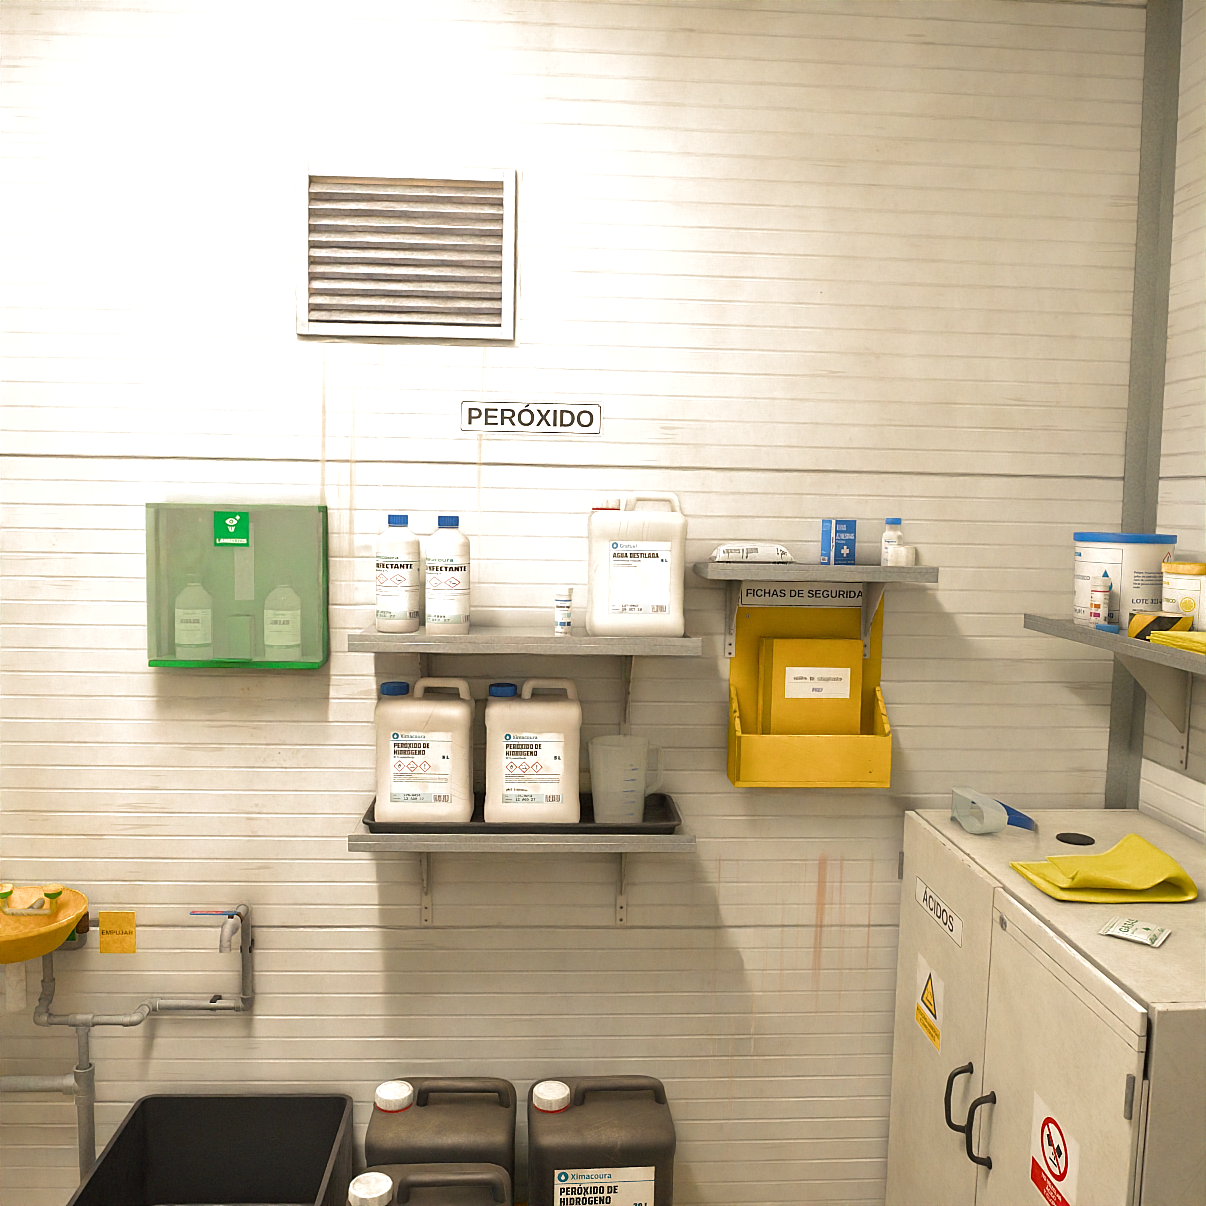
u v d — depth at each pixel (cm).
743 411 229.7
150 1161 231.2
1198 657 166.4
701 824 236.6
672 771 235.4
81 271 220.0
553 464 228.6
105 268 220.2
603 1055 239.8
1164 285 228.8
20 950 202.2
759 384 229.4
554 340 226.3
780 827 237.6
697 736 235.0
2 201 218.0
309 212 220.9
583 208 224.4
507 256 222.8
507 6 220.2
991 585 235.7
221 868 231.8
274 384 224.0
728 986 240.1
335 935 234.3
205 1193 232.9
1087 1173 153.1
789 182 226.3
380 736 211.5
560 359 226.7
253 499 225.7
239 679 228.6
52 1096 234.0
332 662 229.4
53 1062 233.4
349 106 220.2
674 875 237.3
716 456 230.1
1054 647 237.6
